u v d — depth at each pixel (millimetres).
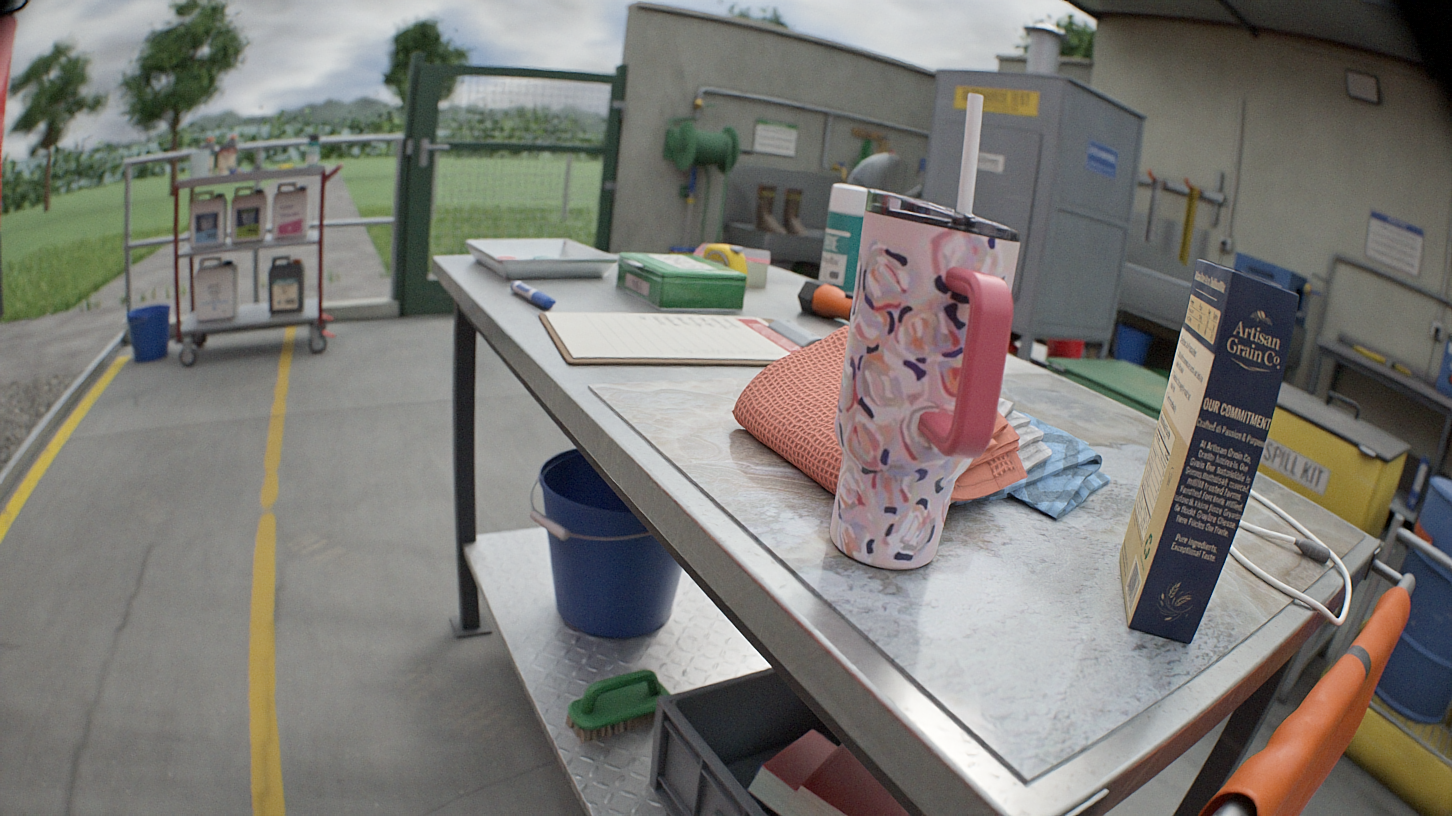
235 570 1694
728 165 4471
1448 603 1111
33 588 1399
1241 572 469
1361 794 1189
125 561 1618
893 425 390
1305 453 1494
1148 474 432
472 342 1396
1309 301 3587
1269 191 3691
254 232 3217
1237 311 311
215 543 1790
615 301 1067
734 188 4911
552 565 1322
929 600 403
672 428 605
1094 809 273
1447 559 1088
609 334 855
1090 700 326
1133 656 362
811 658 373
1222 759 699
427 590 1765
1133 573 409
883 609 391
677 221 4835
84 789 938
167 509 1905
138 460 2167
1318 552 495
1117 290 2473
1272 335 305
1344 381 3429
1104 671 349
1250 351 314
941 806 293
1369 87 2677
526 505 2240
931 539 427
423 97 3748
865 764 412
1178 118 4205
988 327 319
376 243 10653
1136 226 4764
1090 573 449
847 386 410
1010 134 2237
